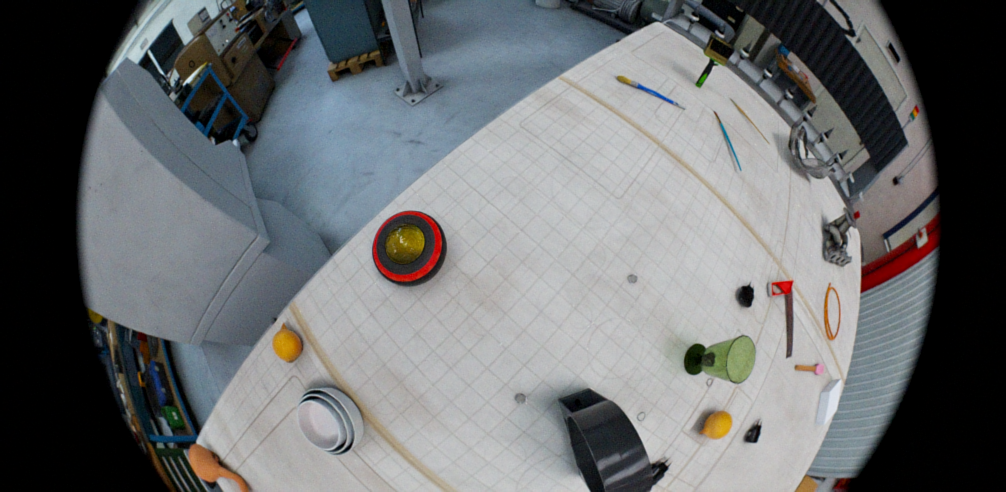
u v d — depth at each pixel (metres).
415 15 1.933
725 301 0.523
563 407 0.405
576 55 2.129
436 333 0.497
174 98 0.622
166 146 0.229
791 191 0.680
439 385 0.456
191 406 0.679
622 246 0.578
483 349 0.489
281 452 0.328
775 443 0.320
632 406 0.438
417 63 1.640
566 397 0.444
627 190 0.637
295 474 0.307
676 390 0.446
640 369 0.471
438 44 2.165
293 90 1.988
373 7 1.706
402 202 0.608
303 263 0.884
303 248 0.991
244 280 0.590
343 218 1.447
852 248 0.584
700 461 0.357
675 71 0.886
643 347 0.490
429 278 0.492
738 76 1.010
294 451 0.341
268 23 1.623
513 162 0.657
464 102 1.822
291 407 0.393
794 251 0.578
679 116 0.765
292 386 0.416
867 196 1.047
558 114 0.729
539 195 0.623
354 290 0.522
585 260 0.564
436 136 1.690
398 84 1.919
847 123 1.025
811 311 0.488
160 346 0.666
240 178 0.634
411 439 0.404
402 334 0.493
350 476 0.342
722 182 0.665
